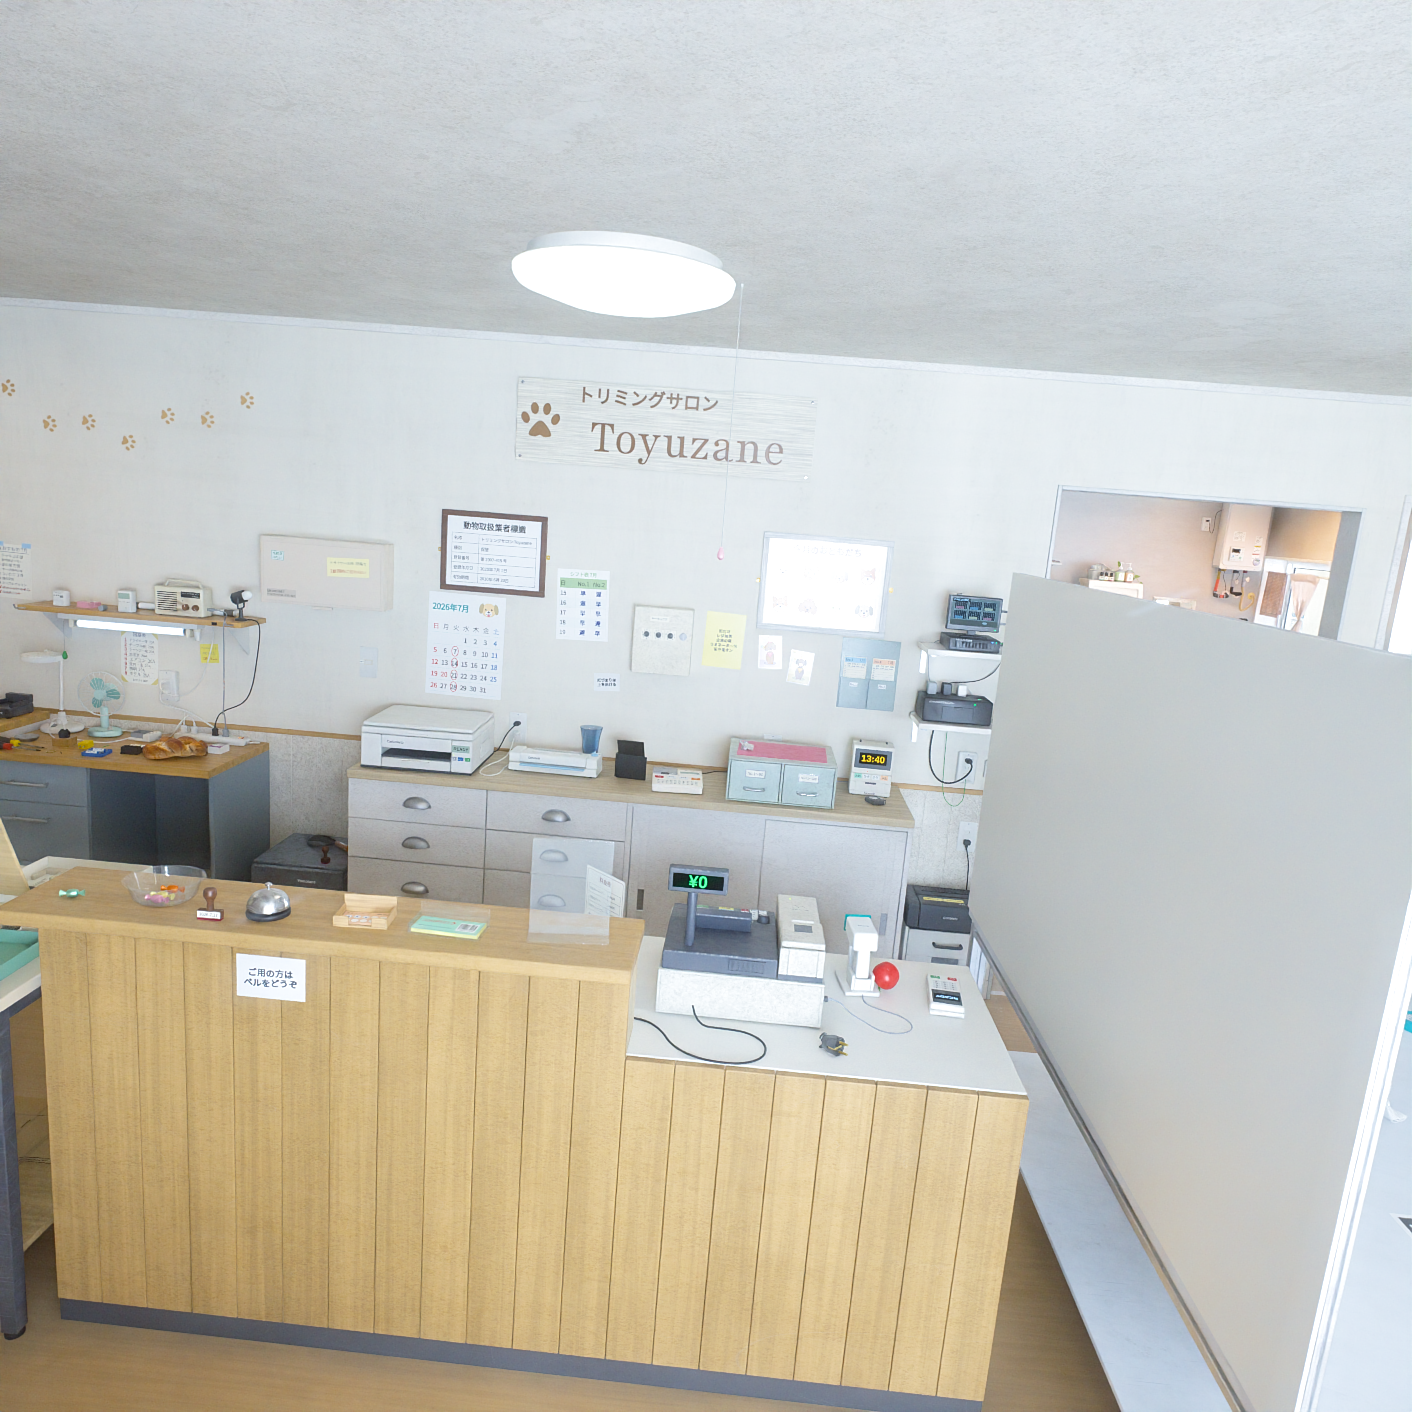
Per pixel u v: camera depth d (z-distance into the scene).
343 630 3.996
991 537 3.789
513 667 3.986
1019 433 3.713
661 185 1.890
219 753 3.872
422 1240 2.151
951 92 1.391
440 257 2.614
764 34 1.265
